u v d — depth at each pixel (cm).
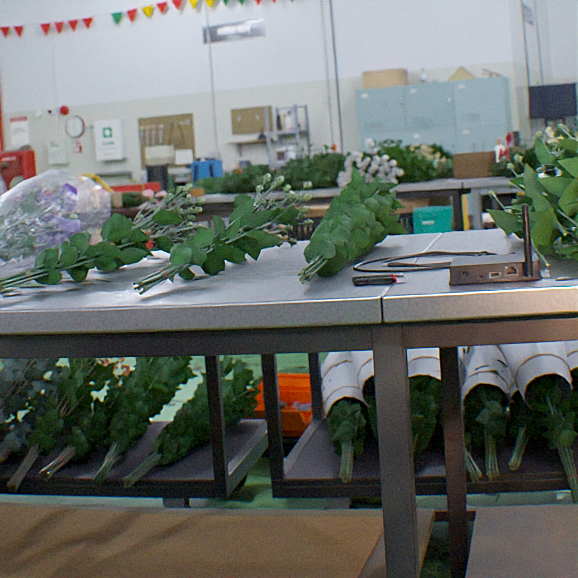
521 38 1390.1
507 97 1279.9
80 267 184.1
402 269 159.5
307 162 615.7
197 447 288.6
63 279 187.4
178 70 1467.2
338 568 190.7
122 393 299.6
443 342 135.6
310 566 192.9
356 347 138.4
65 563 202.2
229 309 138.8
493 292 130.5
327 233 164.3
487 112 1264.6
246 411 310.9
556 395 254.8
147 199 707.9
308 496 251.0
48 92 1545.6
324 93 1388.4
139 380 300.4
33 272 166.6
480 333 134.4
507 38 1299.7
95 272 194.8
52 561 203.6
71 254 176.3
